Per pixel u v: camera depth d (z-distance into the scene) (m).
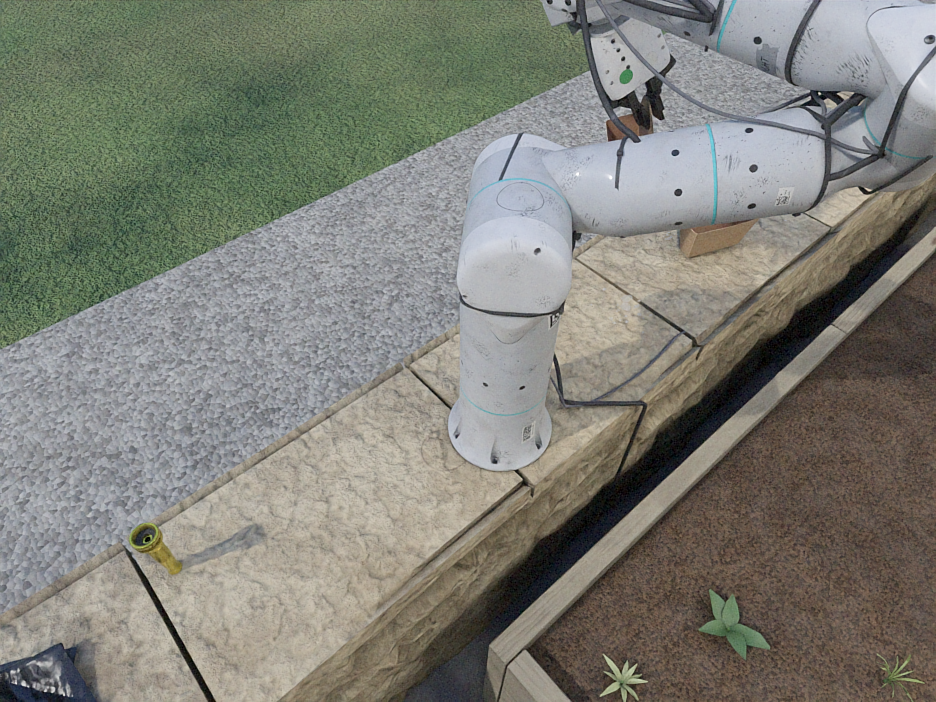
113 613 0.797
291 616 0.792
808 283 1.473
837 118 0.587
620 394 1.009
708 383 1.408
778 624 1.017
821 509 1.146
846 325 1.373
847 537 1.112
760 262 1.207
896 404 1.290
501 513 0.884
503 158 0.685
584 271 1.189
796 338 1.813
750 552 1.091
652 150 0.637
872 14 0.543
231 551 0.846
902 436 1.234
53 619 0.793
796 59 0.587
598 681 0.964
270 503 0.891
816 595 1.045
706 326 1.100
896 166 0.611
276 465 0.930
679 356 1.073
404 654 1.042
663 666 0.977
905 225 1.958
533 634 0.970
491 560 1.078
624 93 0.918
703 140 0.625
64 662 0.742
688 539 1.107
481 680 1.295
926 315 1.446
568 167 0.668
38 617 0.794
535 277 0.622
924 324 1.425
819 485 1.171
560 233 0.628
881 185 0.645
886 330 1.414
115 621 0.791
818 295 1.610
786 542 1.102
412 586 0.819
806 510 1.136
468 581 1.048
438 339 1.089
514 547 1.084
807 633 1.009
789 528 1.116
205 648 0.768
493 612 1.343
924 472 1.193
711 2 0.599
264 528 0.867
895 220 1.770
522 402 0.819
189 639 0.775
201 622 0.787
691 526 1.121
